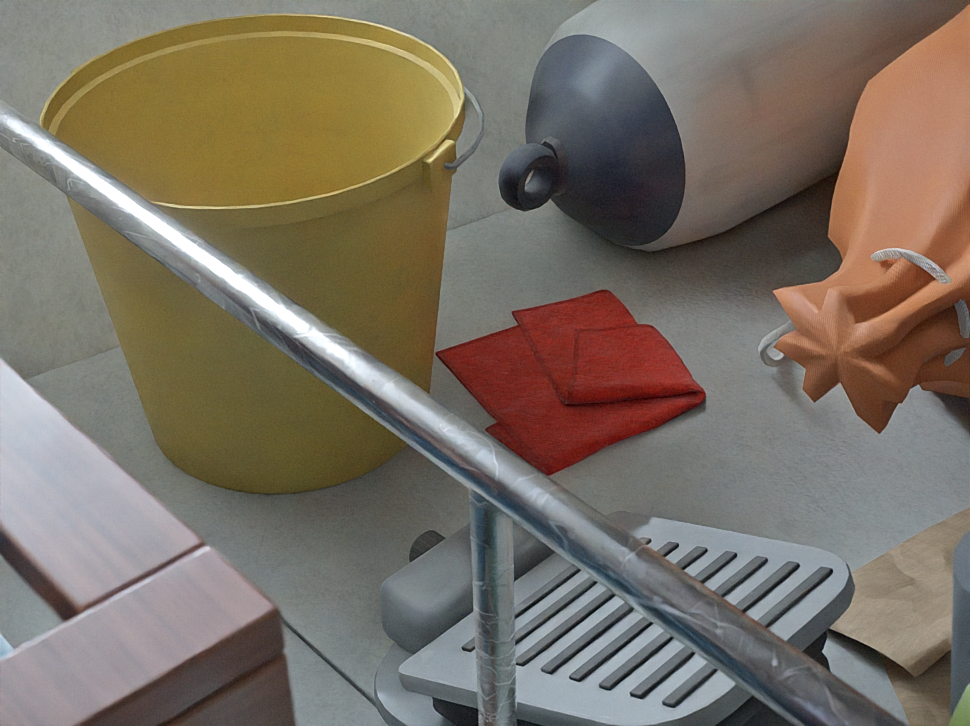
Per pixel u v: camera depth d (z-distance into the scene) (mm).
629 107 1224
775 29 1264
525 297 1302
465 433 663
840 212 1163
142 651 418
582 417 1167
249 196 1216
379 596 966
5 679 412
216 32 1158
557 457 1128
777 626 825
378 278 1020
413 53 1127
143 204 819
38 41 1255
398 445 1139
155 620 427
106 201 828
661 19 1241
